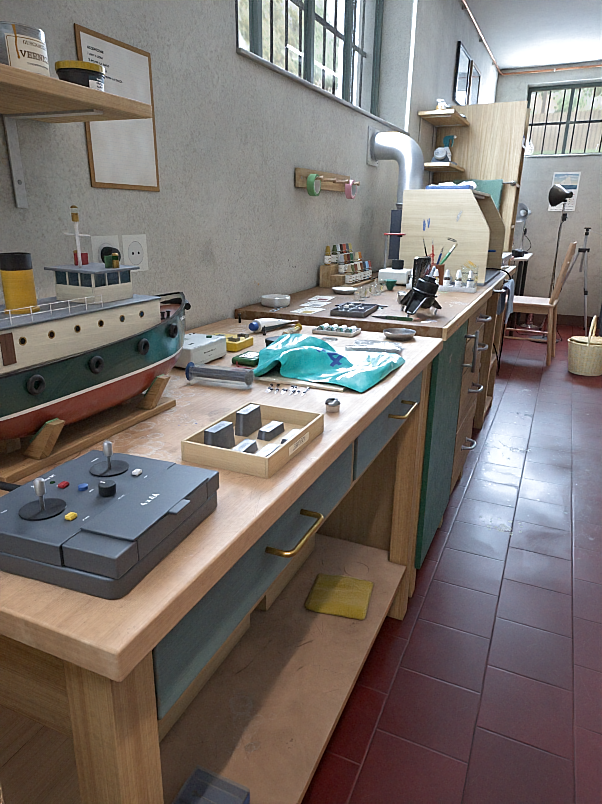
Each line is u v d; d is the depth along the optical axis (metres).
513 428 3.081
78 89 0.791
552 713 1.329
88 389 0.697
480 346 2.267
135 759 0.490
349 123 2.290
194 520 0.544
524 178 5.751
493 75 5.346
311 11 2.229
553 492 2.377
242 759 1.007
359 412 0.878
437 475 1.728
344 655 1.242
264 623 1.334
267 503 0.600
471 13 3.889
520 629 1.592
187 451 0.693
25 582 0.470
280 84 1.740
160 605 0.444
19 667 0.518
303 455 0.720
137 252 1.264
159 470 0.580
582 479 2.498
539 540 2.025
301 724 1.076
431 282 1.549
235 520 0.566
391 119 3.073
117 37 1.130
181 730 1.061
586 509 2.244
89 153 1.099
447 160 3.266
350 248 2.369
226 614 0.607
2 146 0.939
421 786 1.157
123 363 0.748
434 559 1.904
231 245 1.614
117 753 0.467
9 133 0.941
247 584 0.644
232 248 1.621
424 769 1.191
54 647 0.425
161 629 0.443
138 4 1.169
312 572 1.524
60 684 0.499
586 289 5.331
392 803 1.123
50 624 0.423
